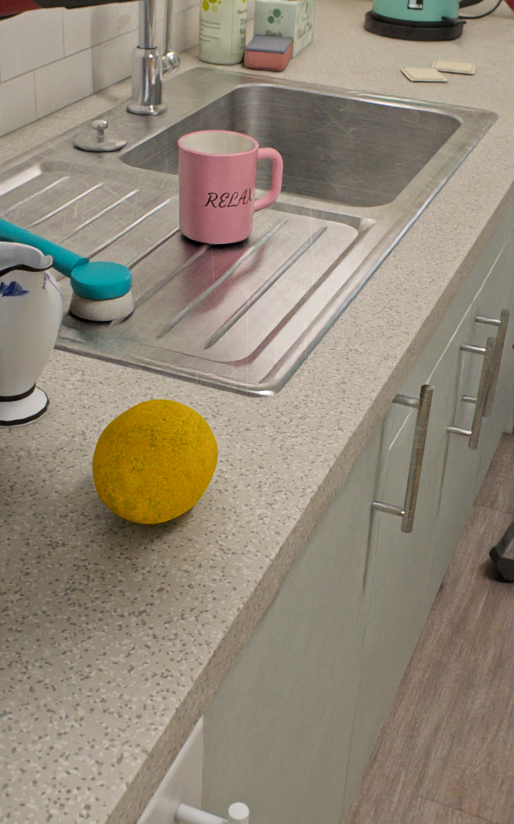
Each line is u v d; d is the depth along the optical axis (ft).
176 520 2.328
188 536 2.283
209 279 3.419
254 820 3.107
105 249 3.581
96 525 2.300
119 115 4.796
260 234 3.755
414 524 4.687
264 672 2.809
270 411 2.730
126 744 1.802
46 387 2.778
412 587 5.103
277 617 2.801
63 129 4.613
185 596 2.122
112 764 1.766
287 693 3.122
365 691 4.496
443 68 5.756
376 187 5.373
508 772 5.576
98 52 5.049
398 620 4.921
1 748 1.783
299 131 5.405
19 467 2.469
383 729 5.782
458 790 5.464
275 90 5.367
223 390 2.806
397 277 3.468
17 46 4.441
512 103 5.303
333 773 4.221
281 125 5.427
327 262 3.576
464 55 6.115
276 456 2.557
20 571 2.162
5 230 3.297
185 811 2.126
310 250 3.656
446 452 5.110
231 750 2.681
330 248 3.679
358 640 4.042
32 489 2.399
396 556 4.425
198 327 3.133
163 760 1.870
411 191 4.137
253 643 2.638
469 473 6.250
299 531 2.392
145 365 2.877
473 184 4.263
